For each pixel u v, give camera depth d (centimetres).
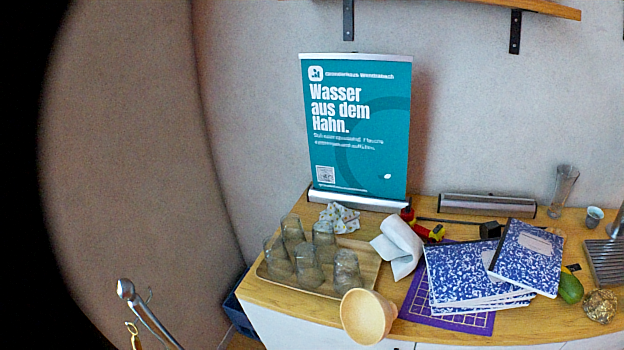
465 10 76.6
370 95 81.1
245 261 149.0
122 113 70.1
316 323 61.9
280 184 117.6
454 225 90.0
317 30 88.4
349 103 83.5
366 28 85.2
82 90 52.5
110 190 66.4
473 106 88.2
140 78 75.8
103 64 58.9
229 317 124.9
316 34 89.0
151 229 84.7
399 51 86.2
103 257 60.5
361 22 84.7
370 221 92.5
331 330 61.6
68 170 49.3
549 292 55.2
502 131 89.3
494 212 91.8
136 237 76.9
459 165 97.5
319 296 66.4
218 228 126.5
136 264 75.3
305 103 86.4
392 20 82.6
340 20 85.6
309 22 87.7
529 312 58.2
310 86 83.6
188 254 104.7
